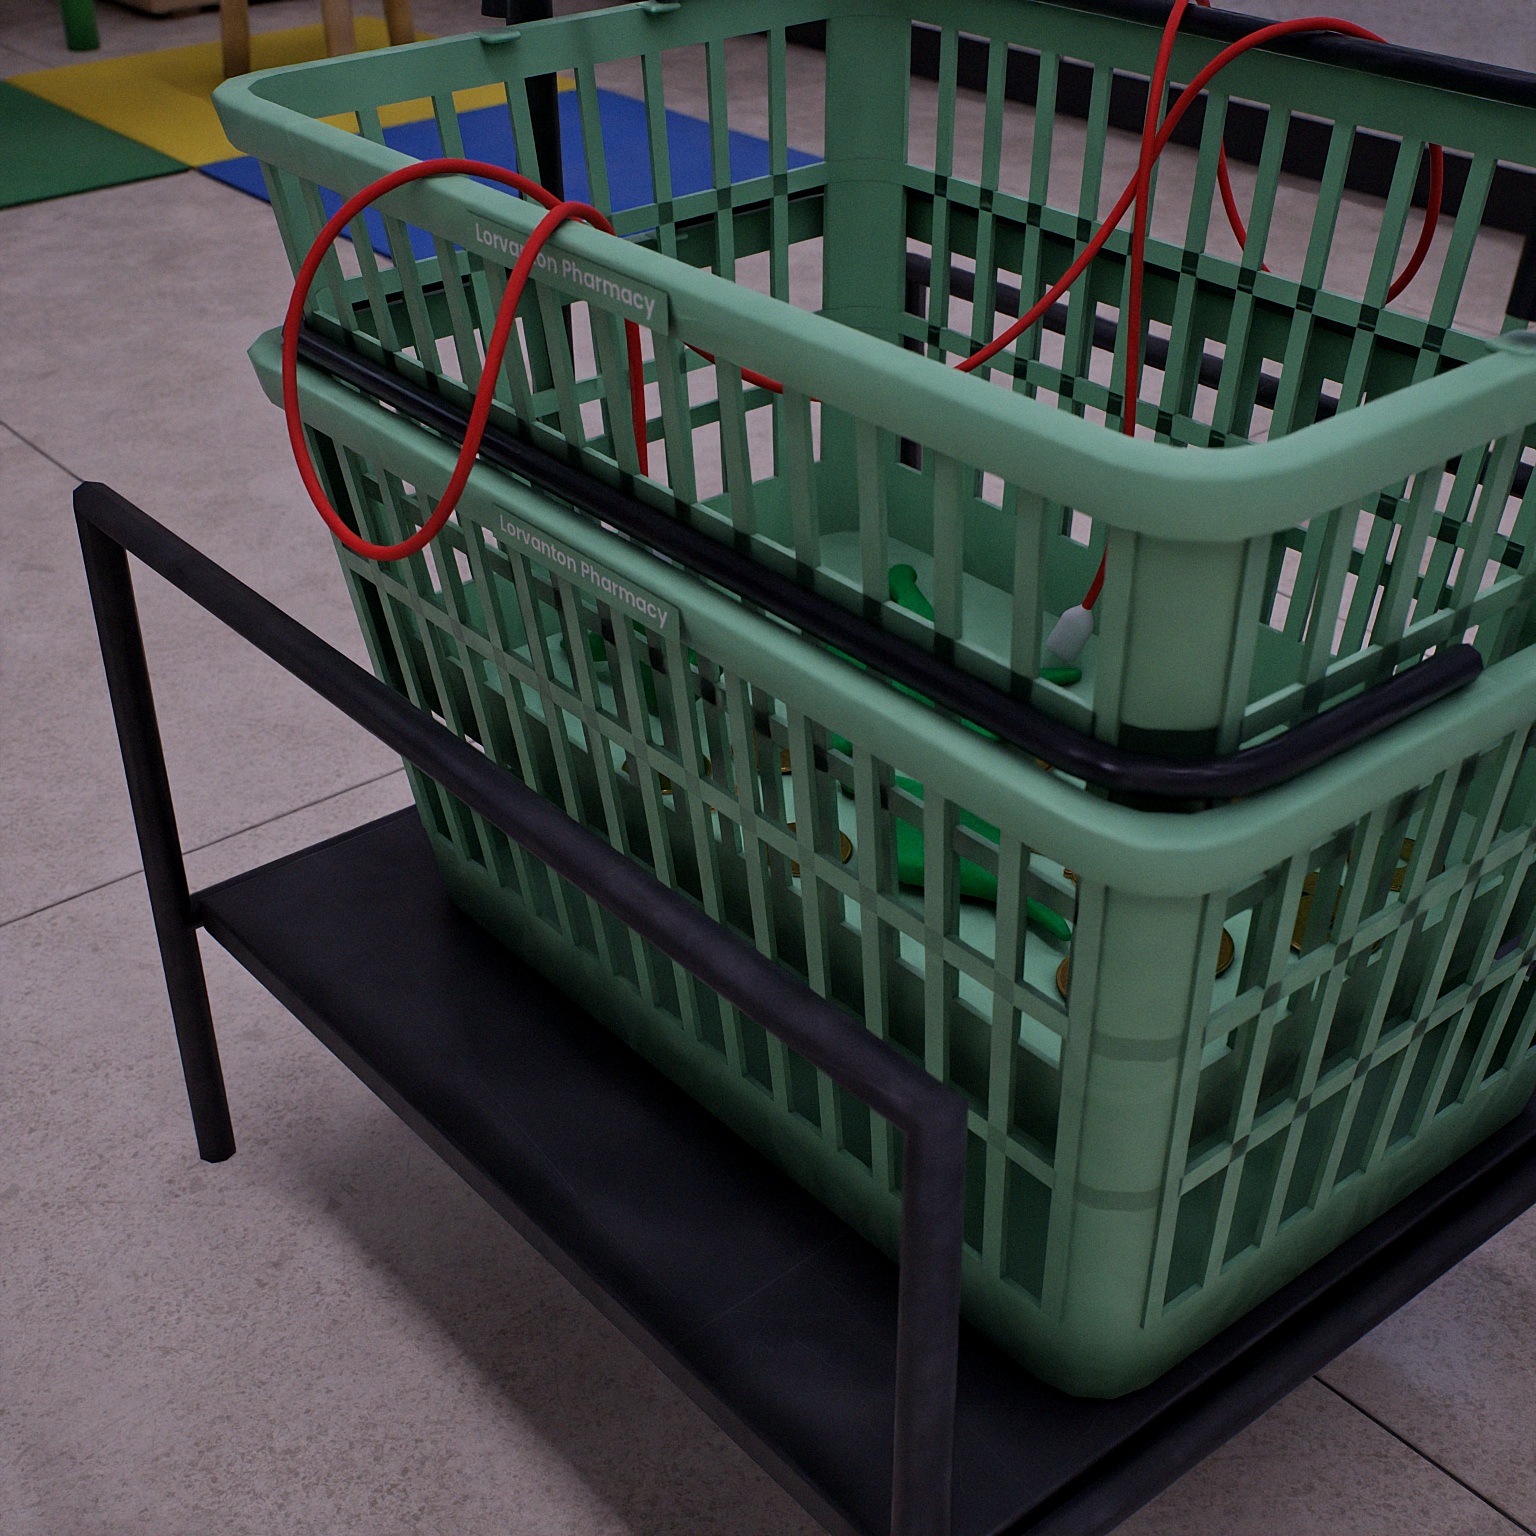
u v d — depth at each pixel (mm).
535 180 769
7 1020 984
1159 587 441
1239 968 645
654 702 776
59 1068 954
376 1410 783
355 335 688
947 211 837
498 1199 699
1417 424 437
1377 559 718
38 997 999
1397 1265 664
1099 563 816
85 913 1057
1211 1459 759
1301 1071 571
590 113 775
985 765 485
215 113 2349
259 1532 737
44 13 2848
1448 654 504
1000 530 853
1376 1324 652
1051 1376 612
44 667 1277
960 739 494
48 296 1858
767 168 2137
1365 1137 707
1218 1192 578
